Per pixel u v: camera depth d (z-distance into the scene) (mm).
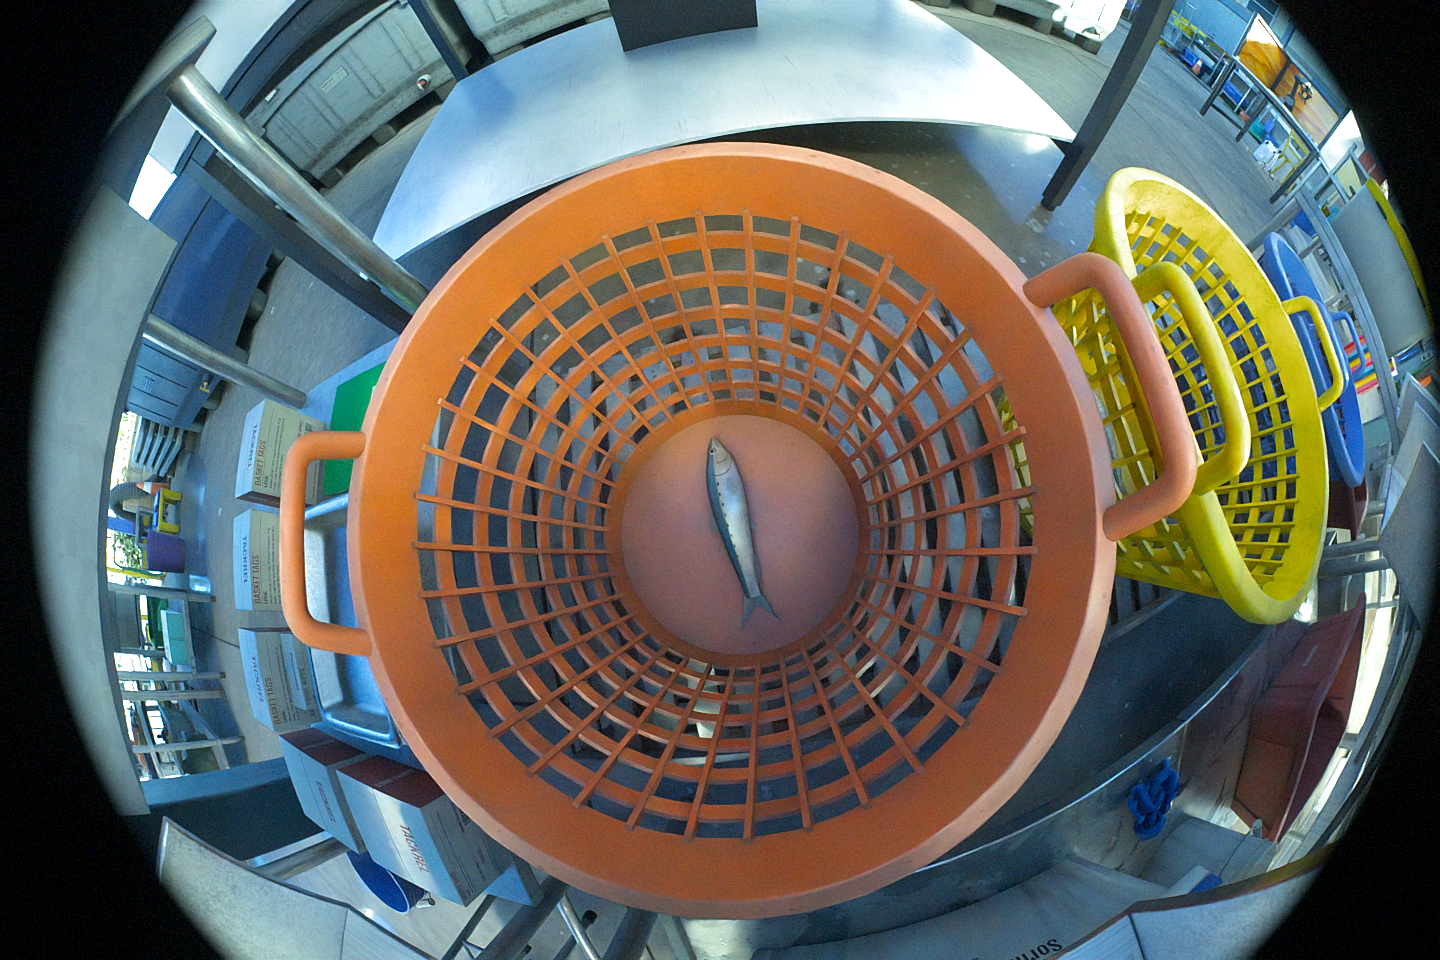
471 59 1329
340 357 913
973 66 645
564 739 231
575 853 144
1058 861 275
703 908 124
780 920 312
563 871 132
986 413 239
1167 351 508
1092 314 243
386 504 211
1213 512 136
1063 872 248
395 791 272
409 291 395
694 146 221
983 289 198
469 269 221
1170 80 1180
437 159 734
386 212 710
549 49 856
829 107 603
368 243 306
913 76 629
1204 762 249
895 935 268
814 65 654
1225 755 234
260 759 614
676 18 680
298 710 295
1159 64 1301
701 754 440
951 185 814
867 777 194
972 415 525
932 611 287
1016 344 194
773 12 772
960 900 287
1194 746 268
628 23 666
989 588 477
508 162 662
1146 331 113
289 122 738
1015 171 819
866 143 867
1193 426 454
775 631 483
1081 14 838
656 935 491
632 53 749
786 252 286
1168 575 226
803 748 426
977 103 596
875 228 229
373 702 325
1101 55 1137
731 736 475
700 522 523
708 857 159
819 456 526
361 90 912
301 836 224
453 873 239
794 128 900
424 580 403
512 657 269
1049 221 771
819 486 518
